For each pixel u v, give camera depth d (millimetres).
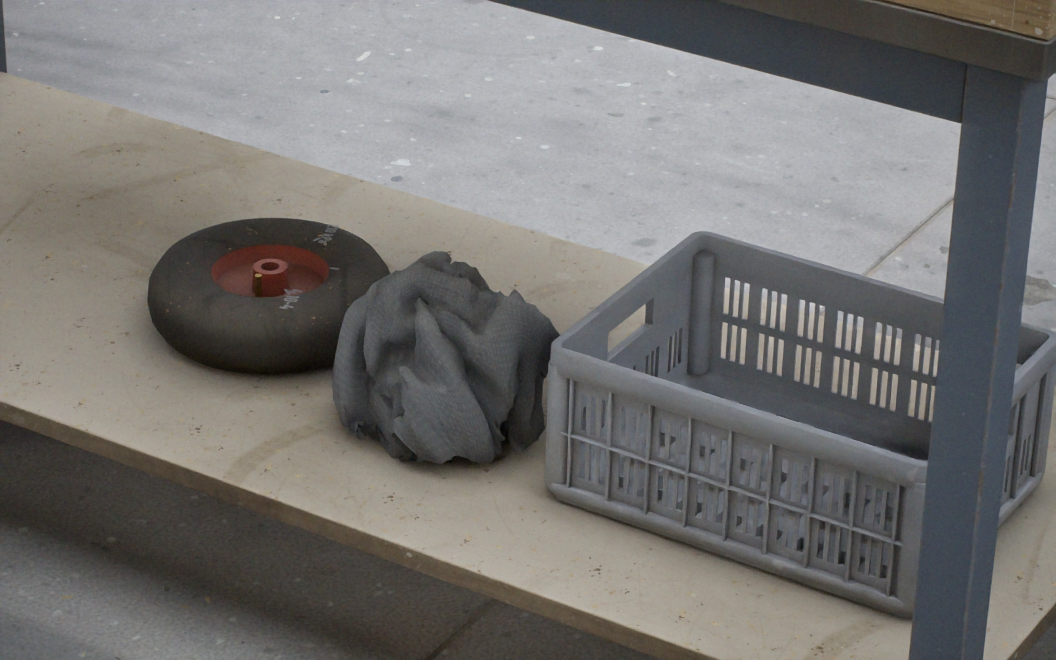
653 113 4342
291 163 3667
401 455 3063
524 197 4105
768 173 4181
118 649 3182
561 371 2942
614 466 2964
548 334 3034
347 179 3633
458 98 4374
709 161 4210
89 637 3199
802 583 2901
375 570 3318
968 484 2563
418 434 3020
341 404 3085
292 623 3228
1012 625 2848
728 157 4222
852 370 3122
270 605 3256
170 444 3102
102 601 3257
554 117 4324
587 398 3029
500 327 2997
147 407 3165
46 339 3285
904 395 3100
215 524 3392
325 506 3006
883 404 3197
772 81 4444
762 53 2505
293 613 3244
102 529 3379
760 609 2864
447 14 4635
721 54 2526
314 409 3168
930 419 3172
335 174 3644
